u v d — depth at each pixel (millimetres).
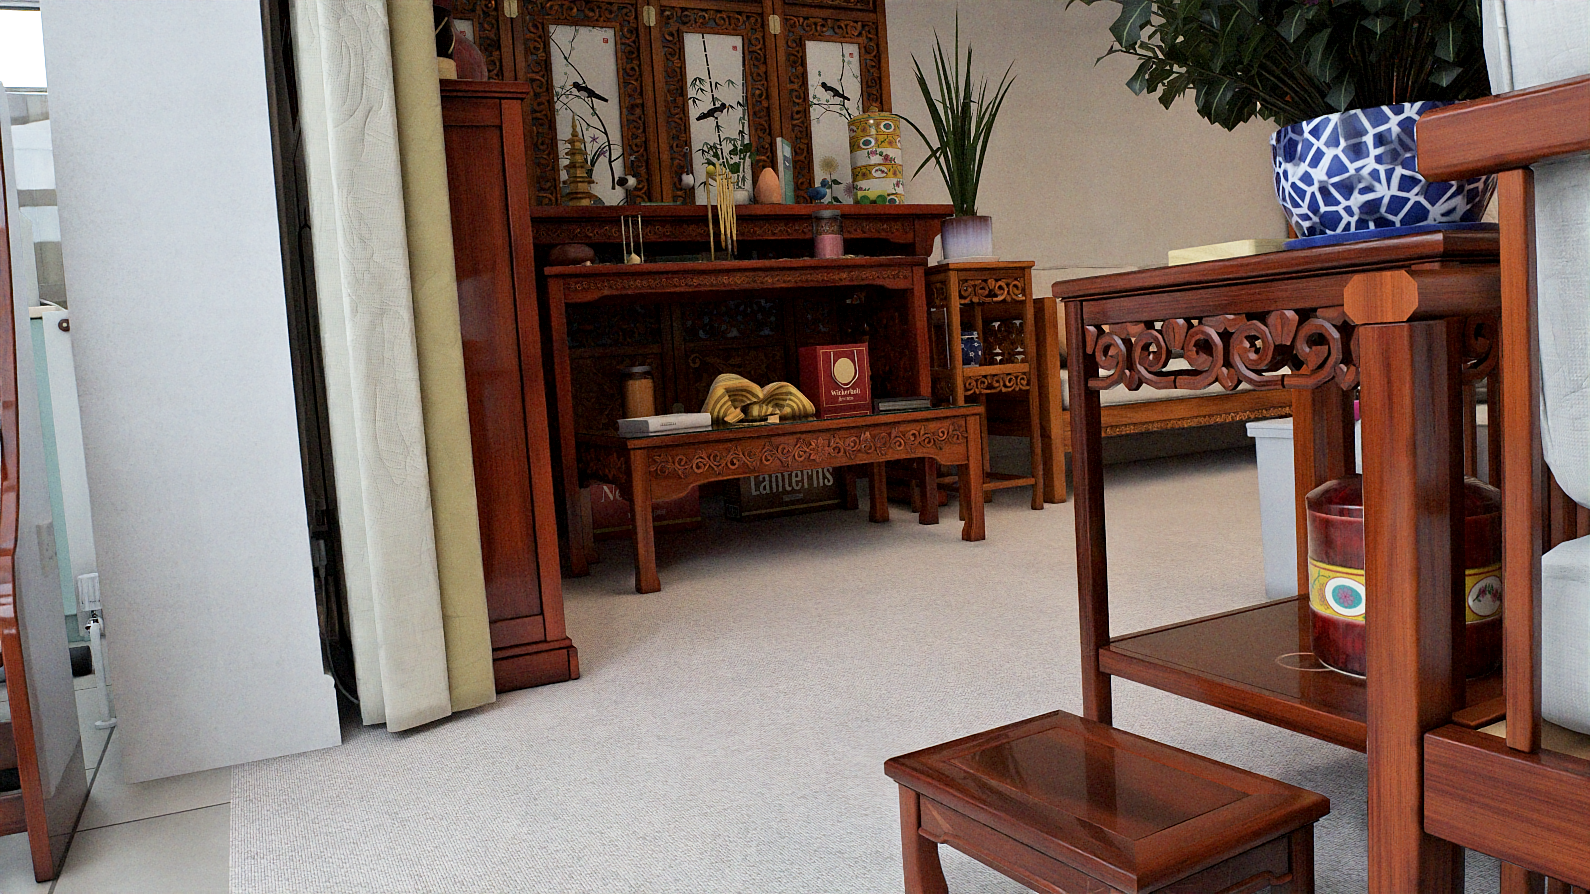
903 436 3205
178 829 1487
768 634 2369
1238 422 5436
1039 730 1198
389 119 1795
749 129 4210
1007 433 4171
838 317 4119
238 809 1550
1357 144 1122
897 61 4531
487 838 1405
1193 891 908
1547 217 668
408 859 1355
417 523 1838
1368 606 751
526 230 2053
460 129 2005
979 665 2029
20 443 1442
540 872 1299
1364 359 736
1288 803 963
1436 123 678
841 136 4389
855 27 4393
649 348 4071
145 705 1684
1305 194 1181
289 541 1766
